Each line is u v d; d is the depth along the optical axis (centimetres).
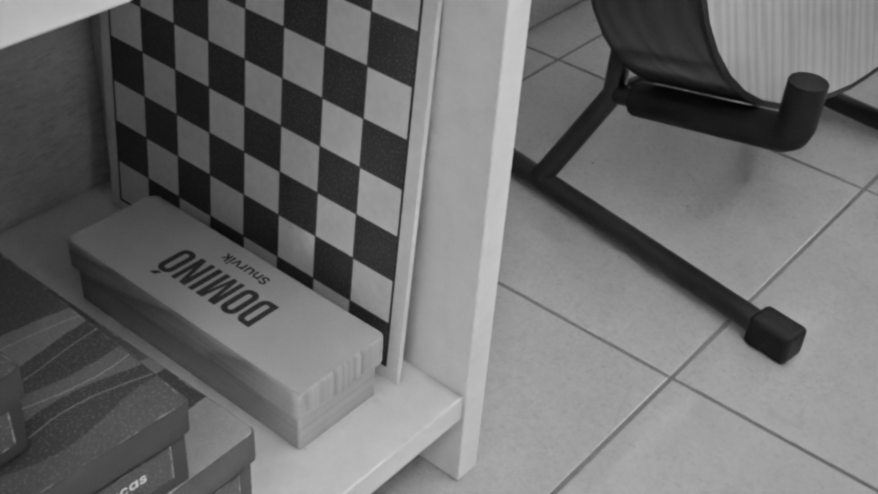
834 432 74.3
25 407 48.0
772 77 79.3
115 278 64.6
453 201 58.1
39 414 47.7
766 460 72.0
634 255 87.9
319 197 62.9
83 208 76.5
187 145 68.8
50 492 44.8
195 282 64.2
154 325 65.0
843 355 80.3
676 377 77.5
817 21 81.0
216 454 53.2
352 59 57.0
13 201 73.7
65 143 74.9
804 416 75.3
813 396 76.9
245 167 66.0
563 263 86.6
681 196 94.7
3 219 73.7
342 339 61.2
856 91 110.8
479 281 59.6
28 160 73.2
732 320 81.4
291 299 63.6
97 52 73.3
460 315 61.8
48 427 47.2
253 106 63.4
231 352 60.1
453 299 61.6
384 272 61.9
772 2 76.7
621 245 87.5
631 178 96.4
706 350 79.8
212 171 68.2
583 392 75.8
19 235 73.8
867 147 102.7
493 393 75.2
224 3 61.5
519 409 74.2
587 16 120.0
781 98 80.8
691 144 101.2
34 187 74.5
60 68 72.0
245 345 60.4
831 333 82.1
